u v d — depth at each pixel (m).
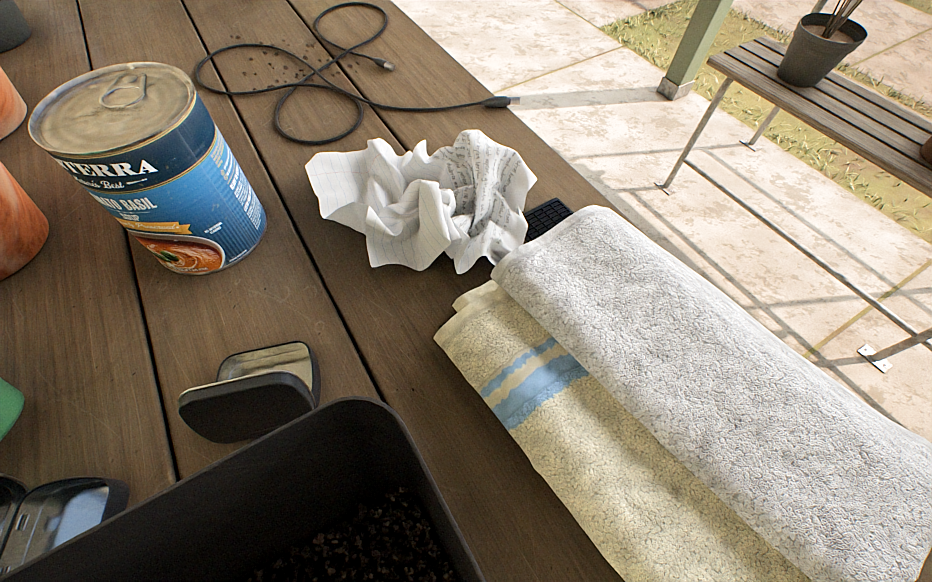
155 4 0.540
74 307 0.294
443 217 0.279
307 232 0.331
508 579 0.208
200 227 0.275
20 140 0.393
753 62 1.187
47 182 0.363
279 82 0.444
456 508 0.225
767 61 1.195
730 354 0.224
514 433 0.222
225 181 0.275
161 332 0.283
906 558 0.172
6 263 0.299
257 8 0.533
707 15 1.575
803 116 1.065
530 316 0.254
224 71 0.455
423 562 0.183
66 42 0.489
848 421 0.207
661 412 0.209
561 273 0.250
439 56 0.470
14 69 0.459
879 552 0.173
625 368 0.219
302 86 0.439
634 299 0.243
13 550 0.209
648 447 0.213
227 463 0.102
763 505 0.186
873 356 1.179
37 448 0.243
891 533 0.178
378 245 0.307
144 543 0.110
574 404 0.222
